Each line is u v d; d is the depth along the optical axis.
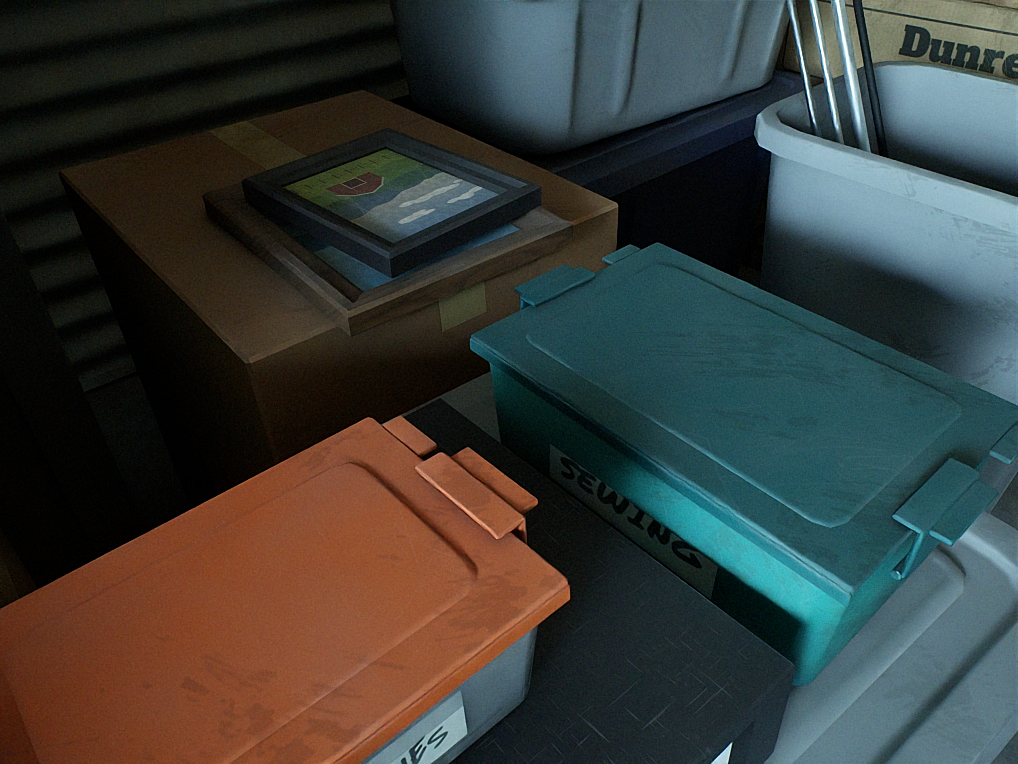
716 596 0.454
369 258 0.620
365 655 0.293
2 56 1.054
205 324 0.612
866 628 0.479
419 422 0.533
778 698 0.375
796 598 0.399
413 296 0.605
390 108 0.972
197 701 0.281
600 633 0.392
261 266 0.671
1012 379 0.709
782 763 0.415
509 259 0.652
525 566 0.325
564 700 0.364
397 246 0.609
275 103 1.331
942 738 0.420
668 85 1.092
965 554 0.523
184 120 1.241
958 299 0.711
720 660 0.377
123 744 0.269
